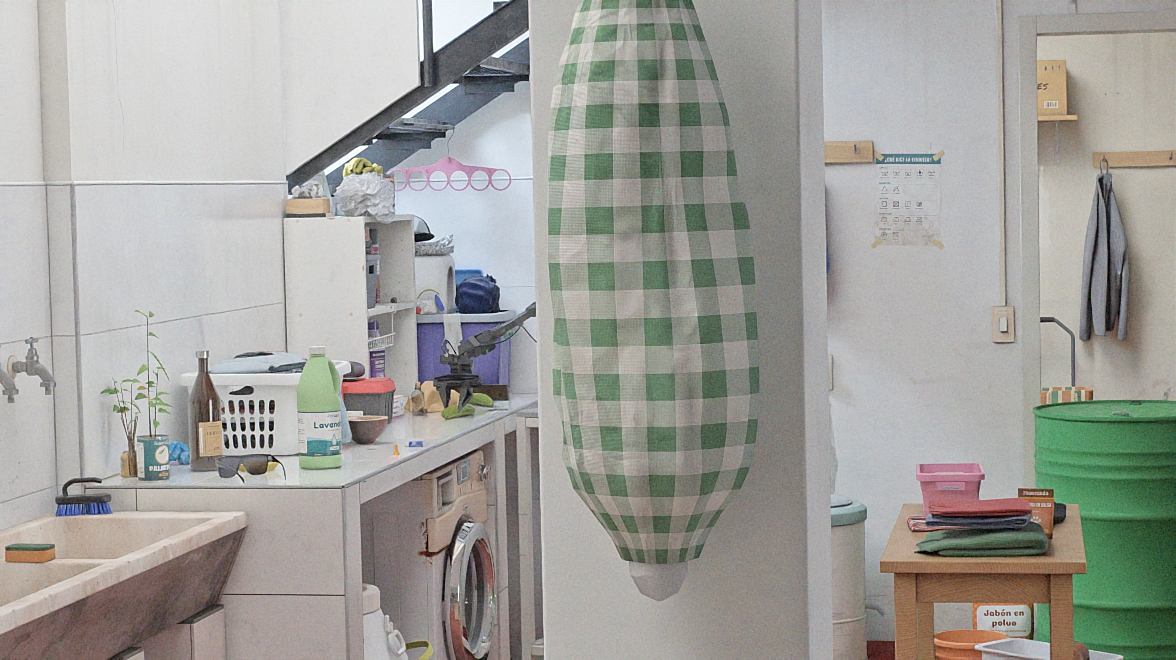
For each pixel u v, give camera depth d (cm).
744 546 175.6
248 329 692.5
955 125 772.0
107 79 590.9
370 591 593.7
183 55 643.9
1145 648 726.7
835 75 778.2
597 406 163.5
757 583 175.5
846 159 777.4
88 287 575.9
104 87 588.9
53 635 459.0
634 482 163.0
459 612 663.8
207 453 594.4
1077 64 1100.0
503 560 725.0
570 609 178.3
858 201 779.2
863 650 756.0
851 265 780.9
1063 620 537.6
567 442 168.0
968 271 774.0
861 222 779.5
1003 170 769.0
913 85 773.7
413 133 801.1
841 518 745.2
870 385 782.1
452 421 710.8
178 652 547.3
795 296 173.7
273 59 720.2
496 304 786.0
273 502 563.3
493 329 734.5
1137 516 724.1
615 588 177.6
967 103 770.8
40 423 564.3
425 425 700.6
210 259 661.4
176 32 638.9
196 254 650.4
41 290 565.8
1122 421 723.3
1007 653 652.1
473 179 802.6
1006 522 545.3
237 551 564.6
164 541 517.7
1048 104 1078.1
